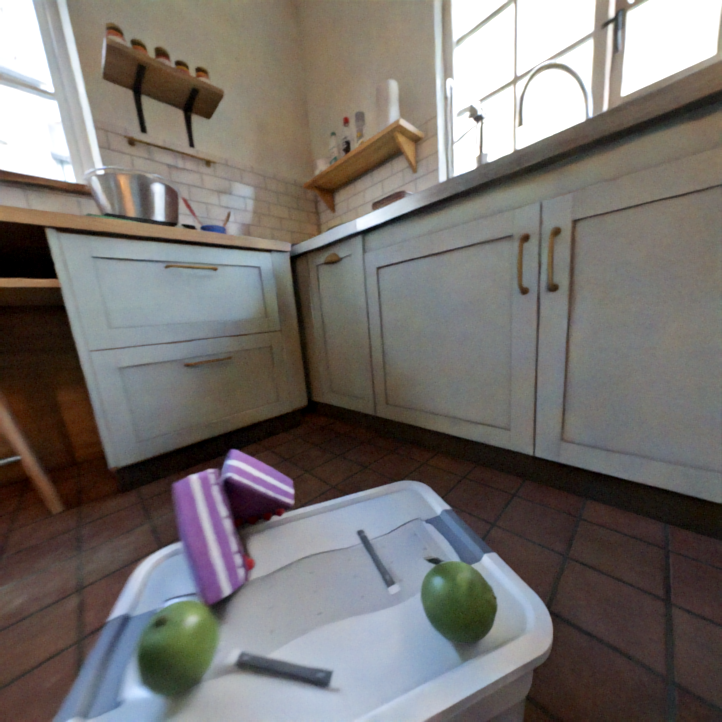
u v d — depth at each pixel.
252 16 1.699
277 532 0.435
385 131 1.377
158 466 1.084
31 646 0.529
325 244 1.219
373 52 1.562
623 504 0.733
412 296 0.992
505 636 0.273
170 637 0.239
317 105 1.925
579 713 0.384
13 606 0.613
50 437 1.237
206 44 1.546
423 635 0.281
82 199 1.261
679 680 0.408
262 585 0.355
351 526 0.436
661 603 0.510
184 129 1.505
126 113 1.342
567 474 0.811
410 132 1.391
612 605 0.514
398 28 1.440
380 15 1.494
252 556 0.395
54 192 1.202
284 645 0.287
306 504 0.869
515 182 0.725
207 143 1.583
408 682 0.246
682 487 0.601
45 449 1.229
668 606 0.505
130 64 1.217
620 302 0.621
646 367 0.611
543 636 0.266
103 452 1.362
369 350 1.177
